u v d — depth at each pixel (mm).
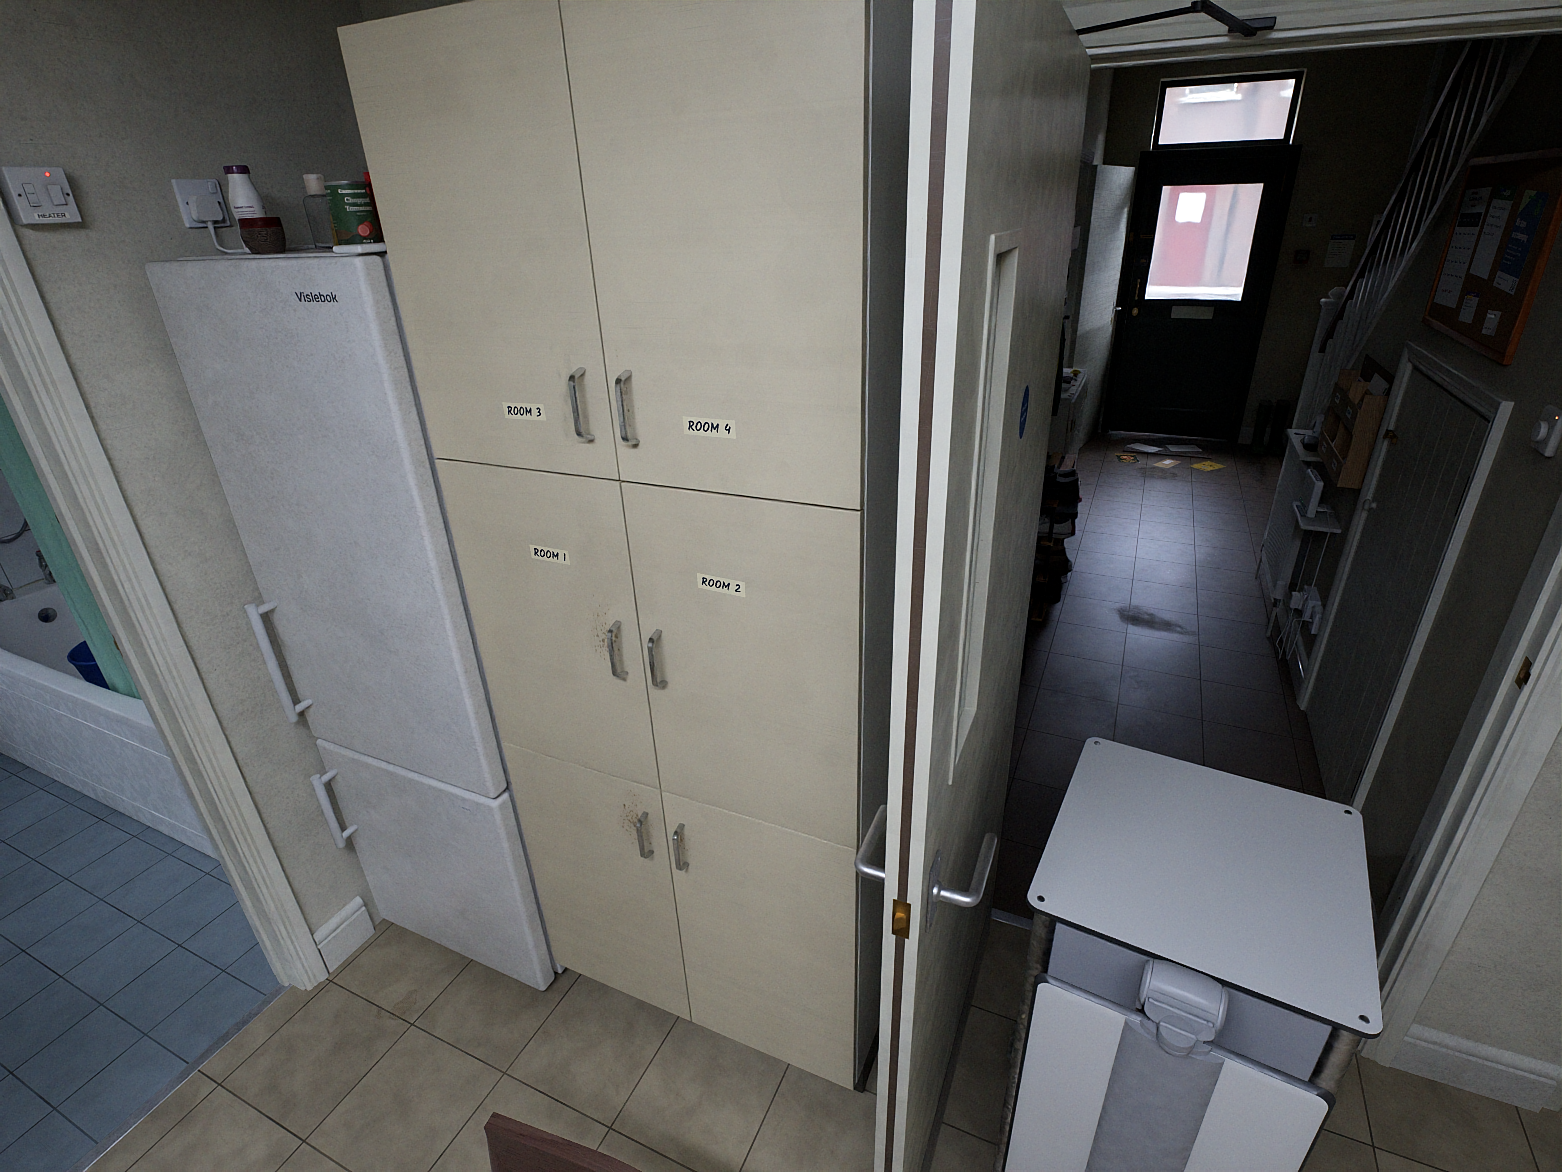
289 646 1748
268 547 1617
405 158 1130
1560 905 1452
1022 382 1026
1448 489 1950
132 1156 1640
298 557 1585
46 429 1348
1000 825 1869
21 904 2278
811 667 1207
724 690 1305
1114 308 5945
